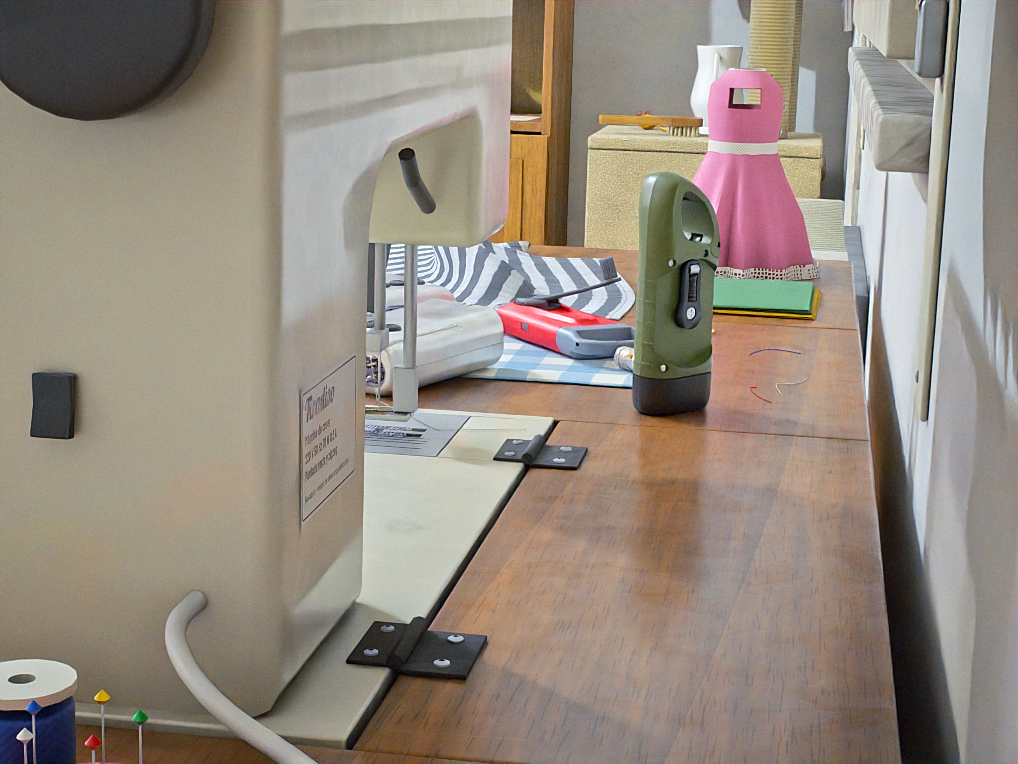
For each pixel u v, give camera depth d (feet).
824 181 12.959
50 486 1.848
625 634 2.152
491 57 2.830
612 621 2.195
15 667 1.613
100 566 1.856
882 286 4.706
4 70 1.678
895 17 3.121
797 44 12.311
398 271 4.824
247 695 1.856
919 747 2.473
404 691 1.959
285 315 1.802
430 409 3.239
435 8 2.404
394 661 2.005
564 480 2.819
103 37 1.646
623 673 2.028
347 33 1.969
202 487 1.820
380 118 2.141
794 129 12.464
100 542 1.851
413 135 2.340
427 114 2.395
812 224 6.617
